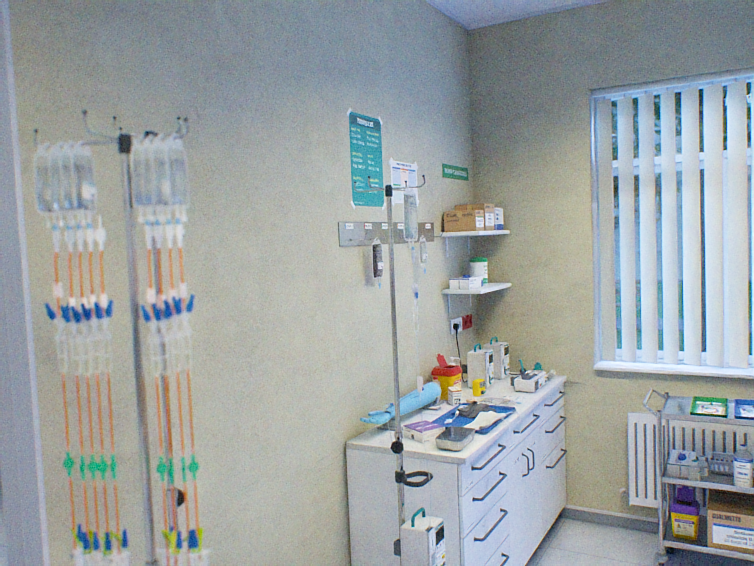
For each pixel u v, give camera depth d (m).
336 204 2.868
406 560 2.332
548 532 3.946
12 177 1.620
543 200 4.061
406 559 2.332
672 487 3.748
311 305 2.701
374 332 3.150
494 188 4.208
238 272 2.318
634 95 3.922
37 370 1.665
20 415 1.676
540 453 3.612
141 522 1.945
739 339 3.643
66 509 1.733
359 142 3.037
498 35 4.123
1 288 1.676
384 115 3.247
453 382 3.545
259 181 2.420
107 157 1.849
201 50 2.168
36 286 1.664
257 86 2.413
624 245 3.920
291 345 2.582
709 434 3.629
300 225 2.638
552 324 4.090
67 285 1.739
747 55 3.478
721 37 3.530
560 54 3.947
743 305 3.607
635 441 3.830
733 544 3.172
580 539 3.839
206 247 2.183
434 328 3.744
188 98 2.117
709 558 3.557
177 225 1.349
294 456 2.595
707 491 3.657
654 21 3.684
